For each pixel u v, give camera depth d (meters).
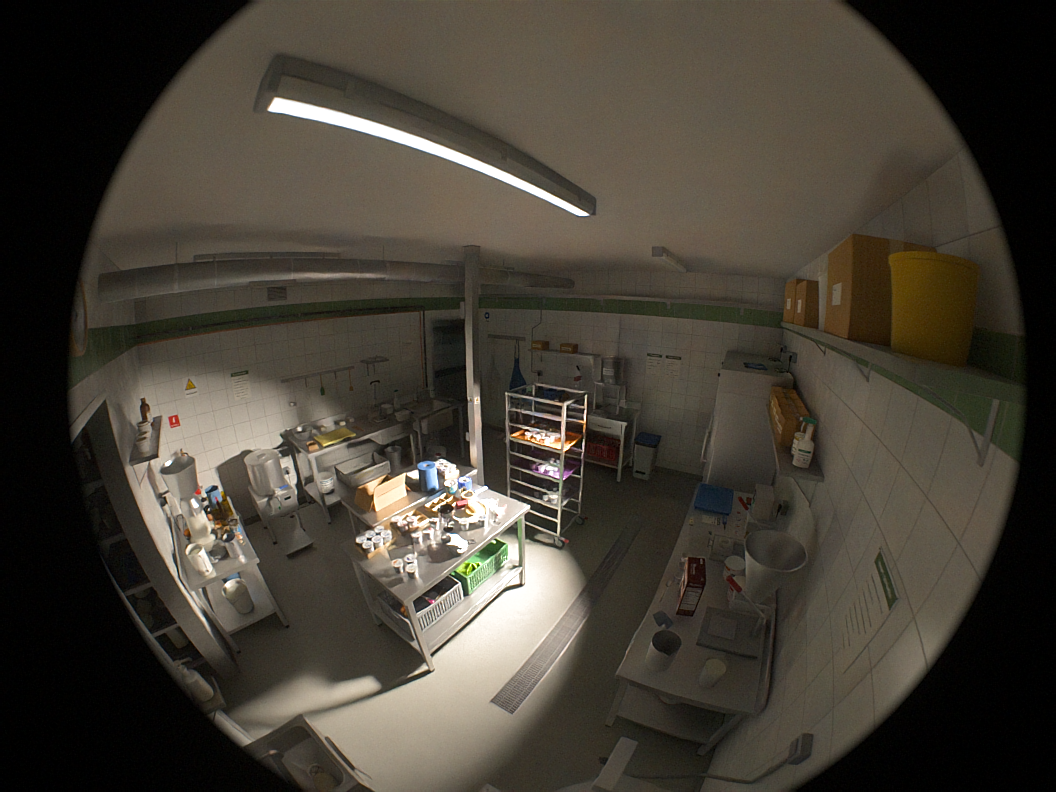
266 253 1.923
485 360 6.042
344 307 3.723
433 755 1.113
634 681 1.151
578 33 0.363
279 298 2.982
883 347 0.507
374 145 0.728
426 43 0.367
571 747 1.242
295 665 1.460
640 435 4.526
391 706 1.390
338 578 2.427
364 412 4.135
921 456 0.518
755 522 1.775
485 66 0.453
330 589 2.278
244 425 2.786
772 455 2.584
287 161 0.692
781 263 2.378
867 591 0.577
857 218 0.932
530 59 0.437
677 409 4.416
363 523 3.275
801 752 0.382
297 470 3.377
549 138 0.773
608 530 3.432
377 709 1.342
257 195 0.874
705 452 4.299
